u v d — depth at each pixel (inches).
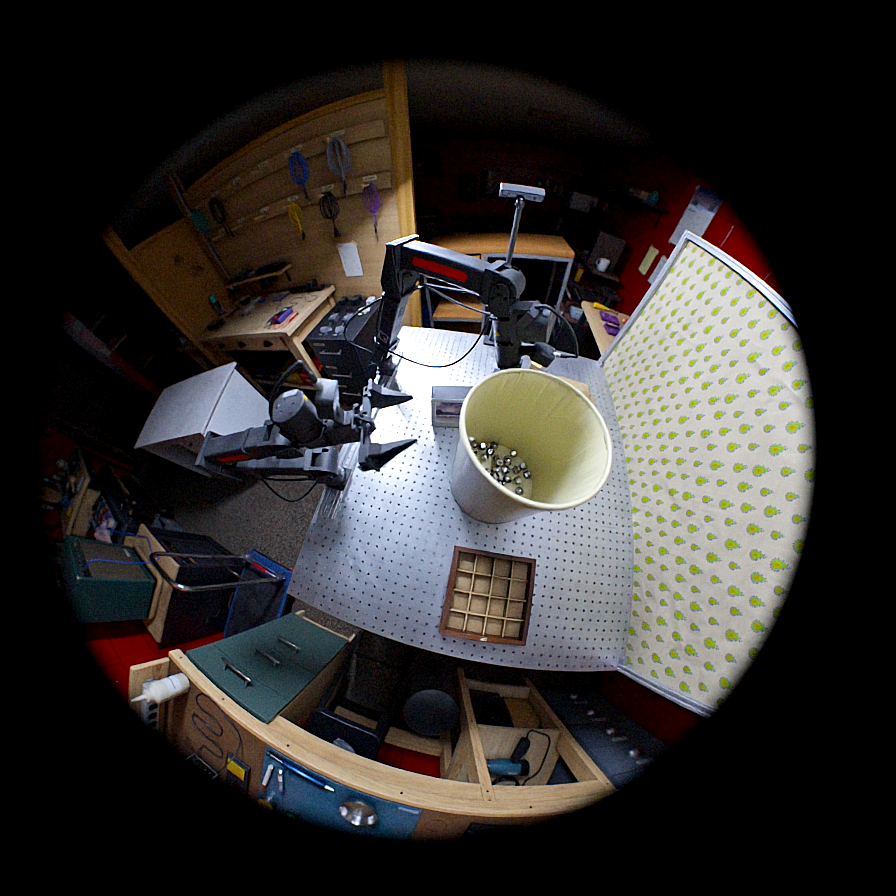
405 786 9.17
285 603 40.25
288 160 20.78
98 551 17.76
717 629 6.00
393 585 18.47
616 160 34.54
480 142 64.66
